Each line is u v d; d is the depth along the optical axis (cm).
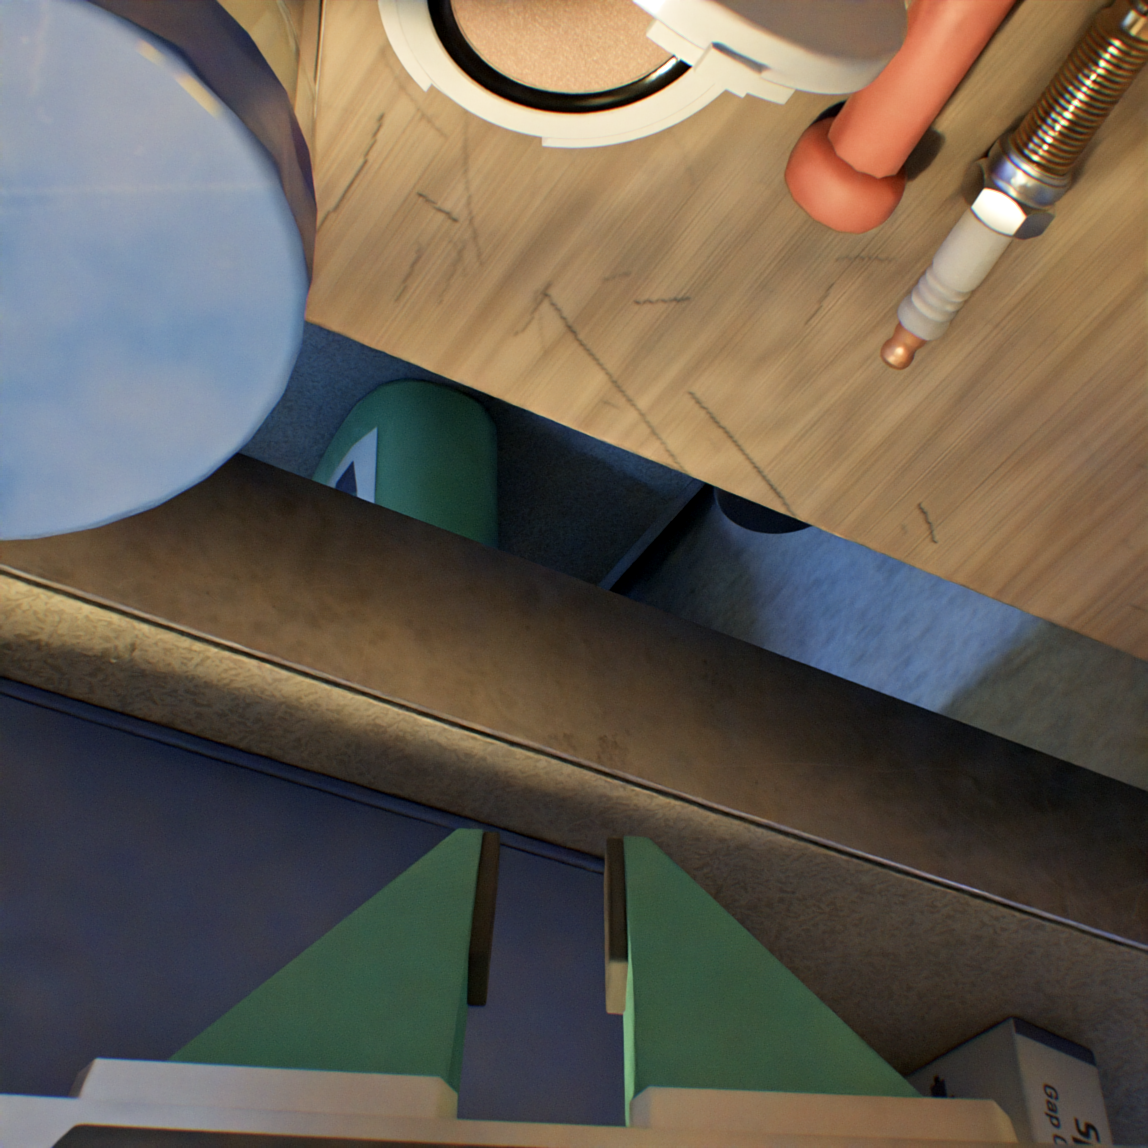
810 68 26.6
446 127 34.8
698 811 41.3
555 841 41.9
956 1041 48.3
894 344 37.0
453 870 23.5
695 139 35.1
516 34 32.7
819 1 27.4
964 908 44.2
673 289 37.5
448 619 40.4
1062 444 40.7
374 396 84.5
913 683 74.4
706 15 25.8
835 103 34.7
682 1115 17.4
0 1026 33.4
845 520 42.0
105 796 37.1
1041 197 34.4
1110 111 33.7
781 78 26.6
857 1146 15.9
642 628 43.2
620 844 24.8
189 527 38.4
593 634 42.4
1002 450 40.7
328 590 39.2
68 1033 34.0
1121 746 63.8
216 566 38.1
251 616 37.9
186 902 36.6
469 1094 37.2
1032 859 45.4
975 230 35.2
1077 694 66.4
